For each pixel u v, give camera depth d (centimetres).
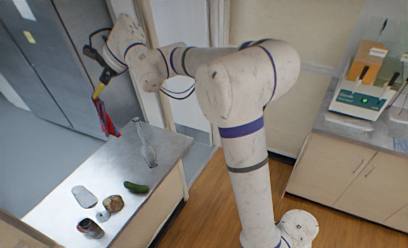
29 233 89.9
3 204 226.0
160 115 140.8
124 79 232.0
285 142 243.9
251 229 69.2
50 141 276.7
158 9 175.2
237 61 41.0
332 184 194.3
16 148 269.0
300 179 205.0
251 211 63.6
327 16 149.6
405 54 119.9
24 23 171.7
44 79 216.9
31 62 204.7
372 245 210.4
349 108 160.5
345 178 183.6
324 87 184.7
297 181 208.6
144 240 184.3
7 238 83.9
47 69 203.4
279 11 157.6
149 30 105.6
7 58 214.2
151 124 151.0
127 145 141.0
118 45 76.4
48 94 234.3
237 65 40.8
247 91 42.8
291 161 261.3
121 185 123.8
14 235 85.8
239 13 167.9
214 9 164.8
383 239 214.0
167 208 201.7
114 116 238.1
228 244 207.8
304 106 204.0
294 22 159.1
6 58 214.8
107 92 219.3
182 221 219.9
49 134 283.6
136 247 176.4
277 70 44.7
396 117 166.1
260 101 46.5
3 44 200.6
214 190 241.3
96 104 98.2
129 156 135.8
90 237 106.6
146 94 131.4
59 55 183.6
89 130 258.7
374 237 214.9
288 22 160.4
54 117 267.4
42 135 282.3
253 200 60.7
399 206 184.0
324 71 174.0
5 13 171.4
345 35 153.5
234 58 41.2
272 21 163.7
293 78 48.4
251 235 71.4
